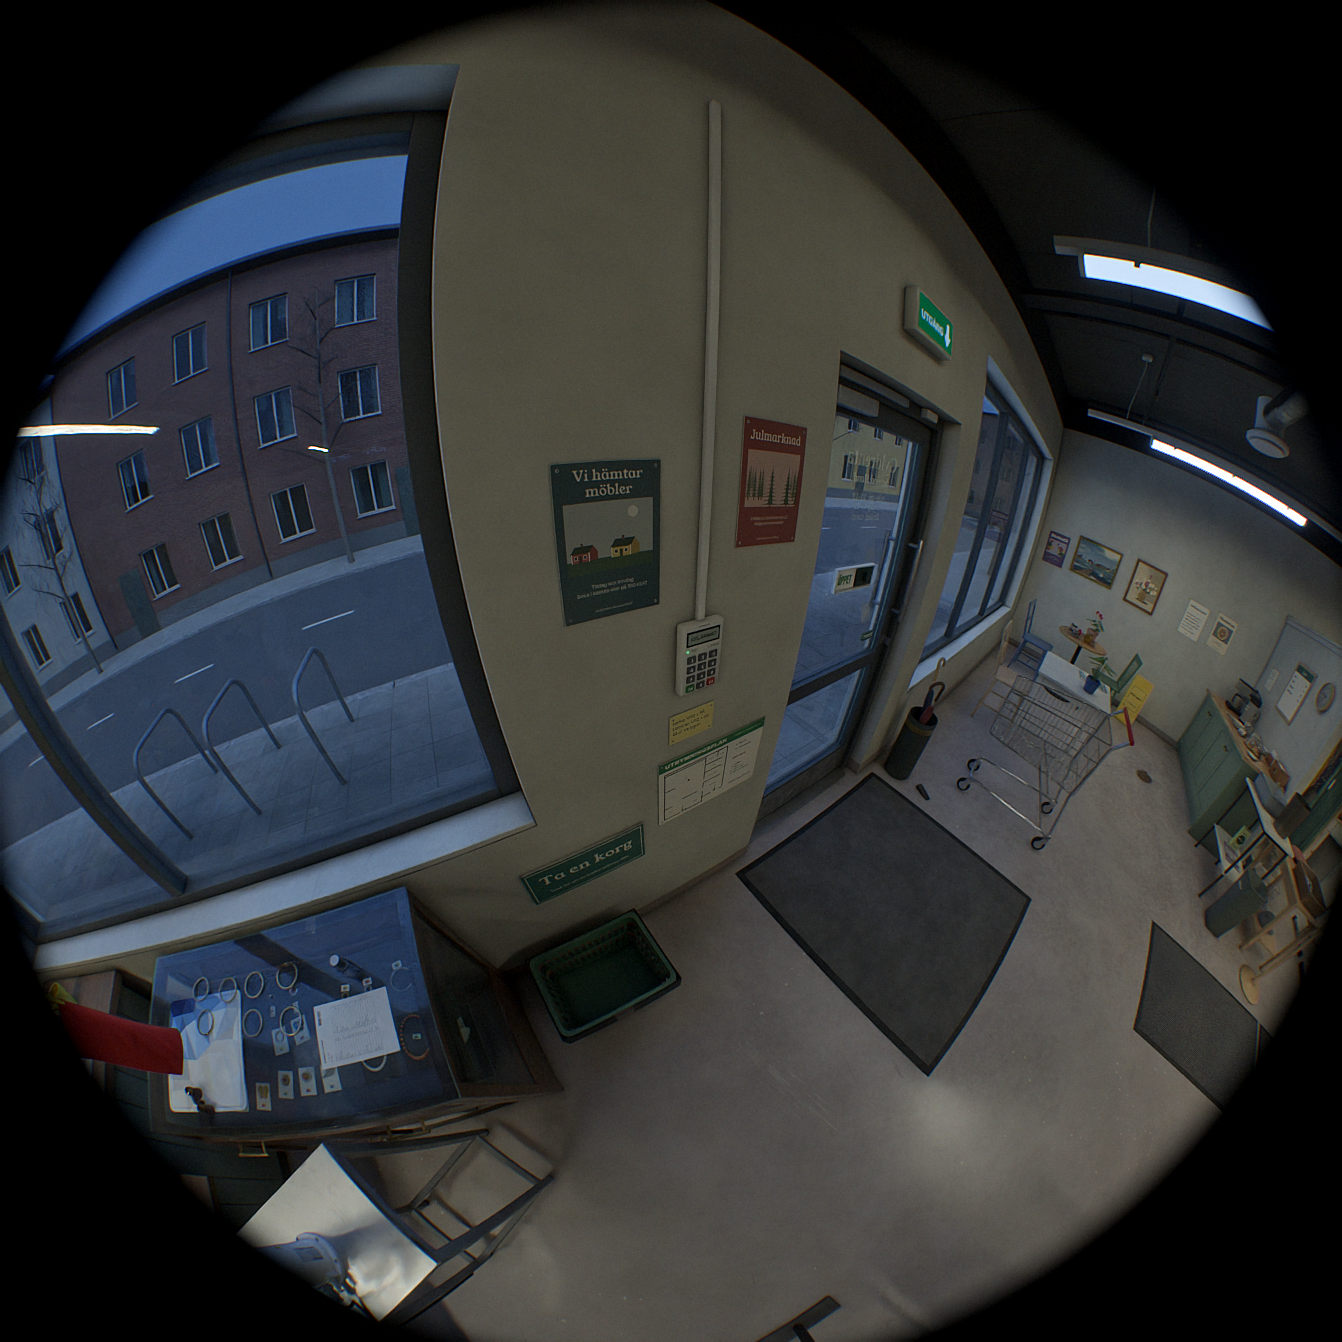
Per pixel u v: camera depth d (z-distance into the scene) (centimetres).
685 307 48.1
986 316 88.2
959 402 105.3
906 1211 38.2
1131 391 132.0
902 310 68.7
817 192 38.9
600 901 131.1
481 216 24.8
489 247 28.8
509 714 72.5
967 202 48.2
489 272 31.4
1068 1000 87.4
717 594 87.4
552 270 35.3
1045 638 366.7
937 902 151.9
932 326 71.8
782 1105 86.7
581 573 66.3
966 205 49.1
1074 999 86.3
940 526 141.6
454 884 85.8
